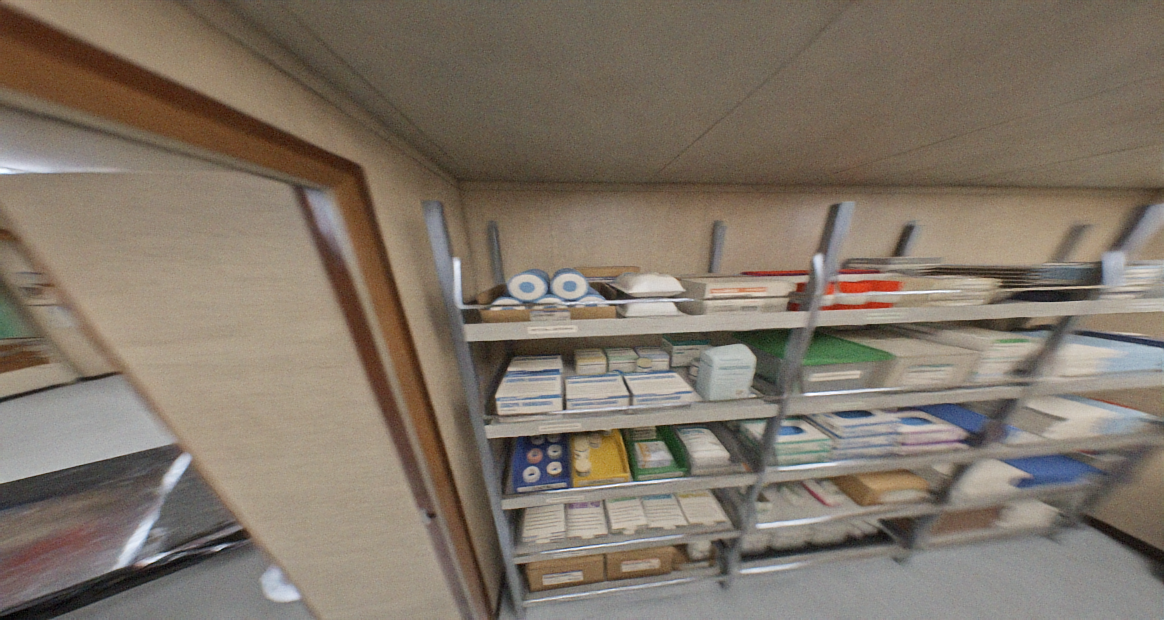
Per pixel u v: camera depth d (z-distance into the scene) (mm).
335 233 375
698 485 780
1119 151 647
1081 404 978
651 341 1090
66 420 2190
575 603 987
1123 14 268
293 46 292
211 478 592
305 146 305
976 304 672
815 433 861
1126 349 853
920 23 275
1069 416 916
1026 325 1218
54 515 806
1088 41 302
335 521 676
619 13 258
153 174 385
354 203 376
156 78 192
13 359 2535
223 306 461
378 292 419
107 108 174
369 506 669
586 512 953
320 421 565
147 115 190
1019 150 630
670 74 347
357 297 410
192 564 1106
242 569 1112
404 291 503
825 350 762
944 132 528
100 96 170
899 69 344
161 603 1005
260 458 584
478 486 837
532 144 556
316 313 481
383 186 459
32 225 393
